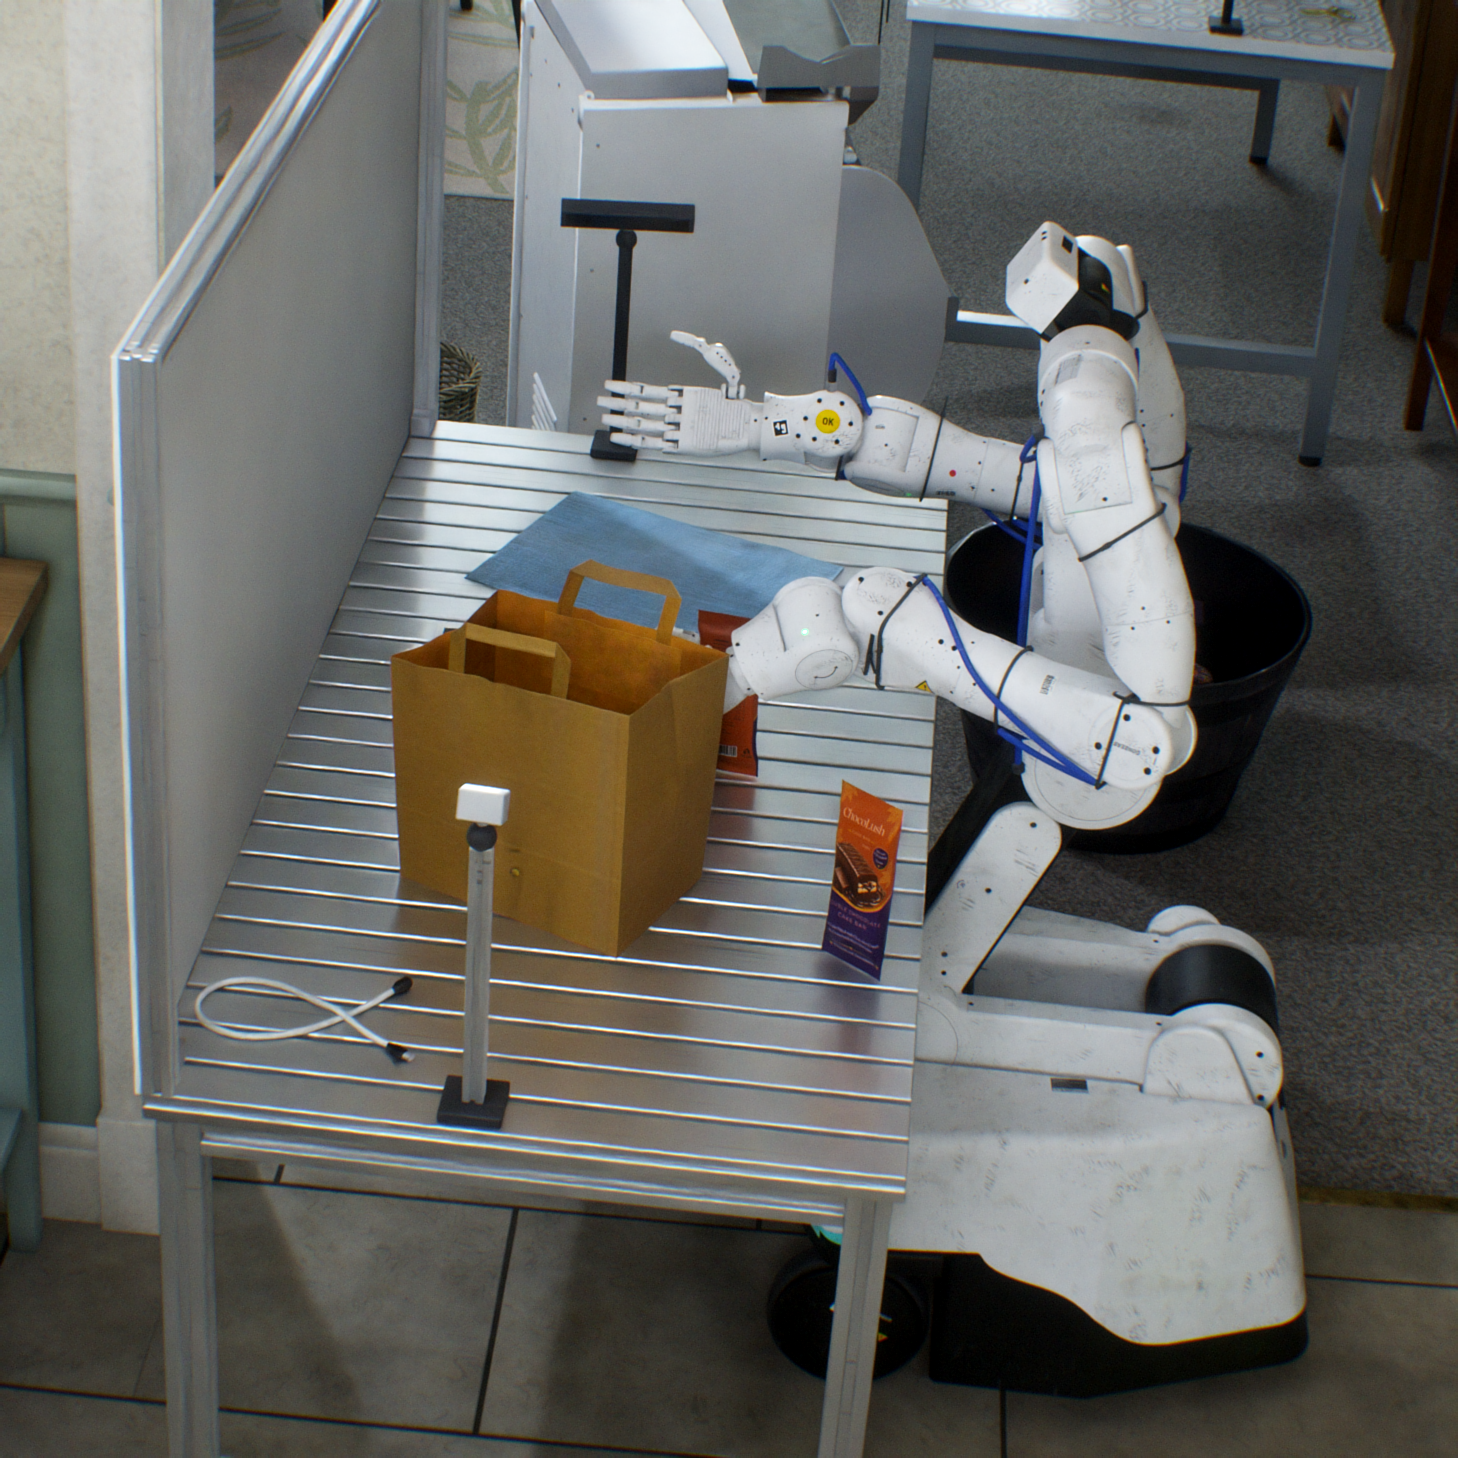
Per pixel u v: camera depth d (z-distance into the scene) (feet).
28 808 11.708
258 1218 12.693
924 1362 12.195
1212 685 14.775
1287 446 19.687
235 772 10.574
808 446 11.779
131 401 8.463
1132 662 10.098
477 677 10.194
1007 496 11.791
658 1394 11.948
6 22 10.280
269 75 24.363
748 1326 12.318
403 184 12.843
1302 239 22.788
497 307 20.766
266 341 10.378
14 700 11.221
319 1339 12.092
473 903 9.241
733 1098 9.755
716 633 11.119
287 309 10.679
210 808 10.217
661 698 10.189
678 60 15.653
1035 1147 11.449
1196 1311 11.783
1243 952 12.085
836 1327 9.791
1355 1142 13.563
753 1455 11.691
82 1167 12.461
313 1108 9.576
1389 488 19.259
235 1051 9.797
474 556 12.735
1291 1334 11.987
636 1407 11.878
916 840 11.105
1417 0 20.557
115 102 10.338
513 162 23.044
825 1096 9.829
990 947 11.732
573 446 13.667
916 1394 12.034
